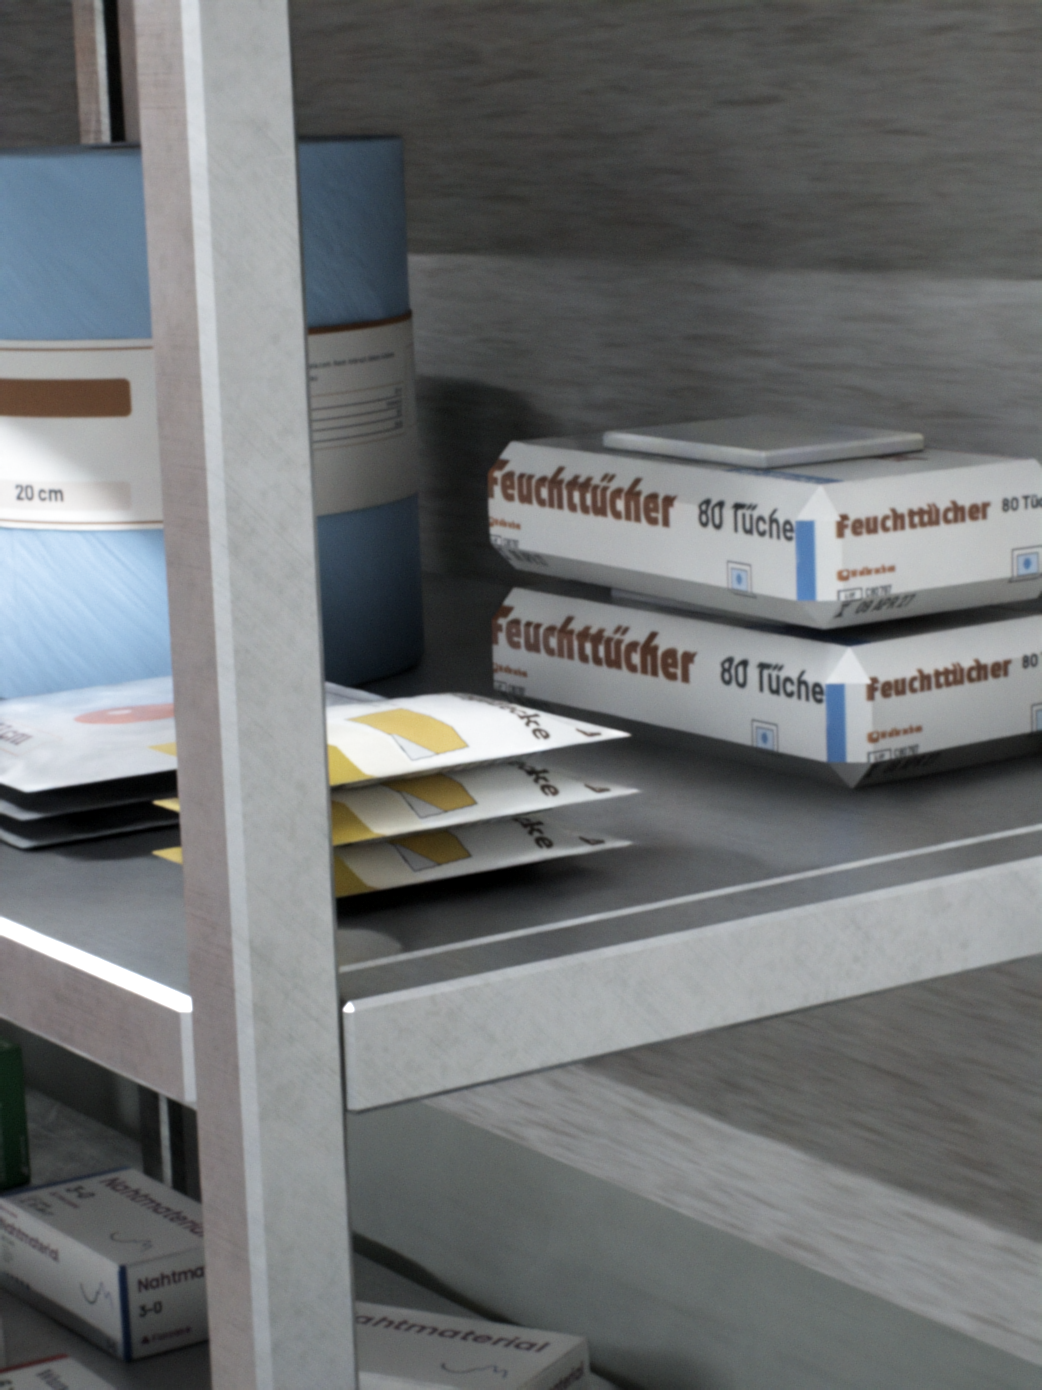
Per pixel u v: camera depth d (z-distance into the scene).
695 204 1.443
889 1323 1.434
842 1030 1.434
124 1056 0.912
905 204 1.331
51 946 0.945
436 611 1.486
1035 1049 1.334
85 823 1.076
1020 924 0.996
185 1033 0.882
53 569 1.285
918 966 0.976
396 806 0.972
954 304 1.315
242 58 0.818
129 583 1.277
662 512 1.141
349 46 1.654
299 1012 0.863
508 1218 1.676
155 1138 1.864
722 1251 1.528
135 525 1.272
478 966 0.902
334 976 0.867
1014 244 1.283
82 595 1.282
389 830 0.961
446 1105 1.711
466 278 1.596
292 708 0.850
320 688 0.854
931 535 1.095
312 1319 0.877
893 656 1.097
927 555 1.095
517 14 1.533
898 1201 1.418
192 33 0.812
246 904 0.850
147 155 0.835
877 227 1.347
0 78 1.974
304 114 1.698
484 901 0.971
